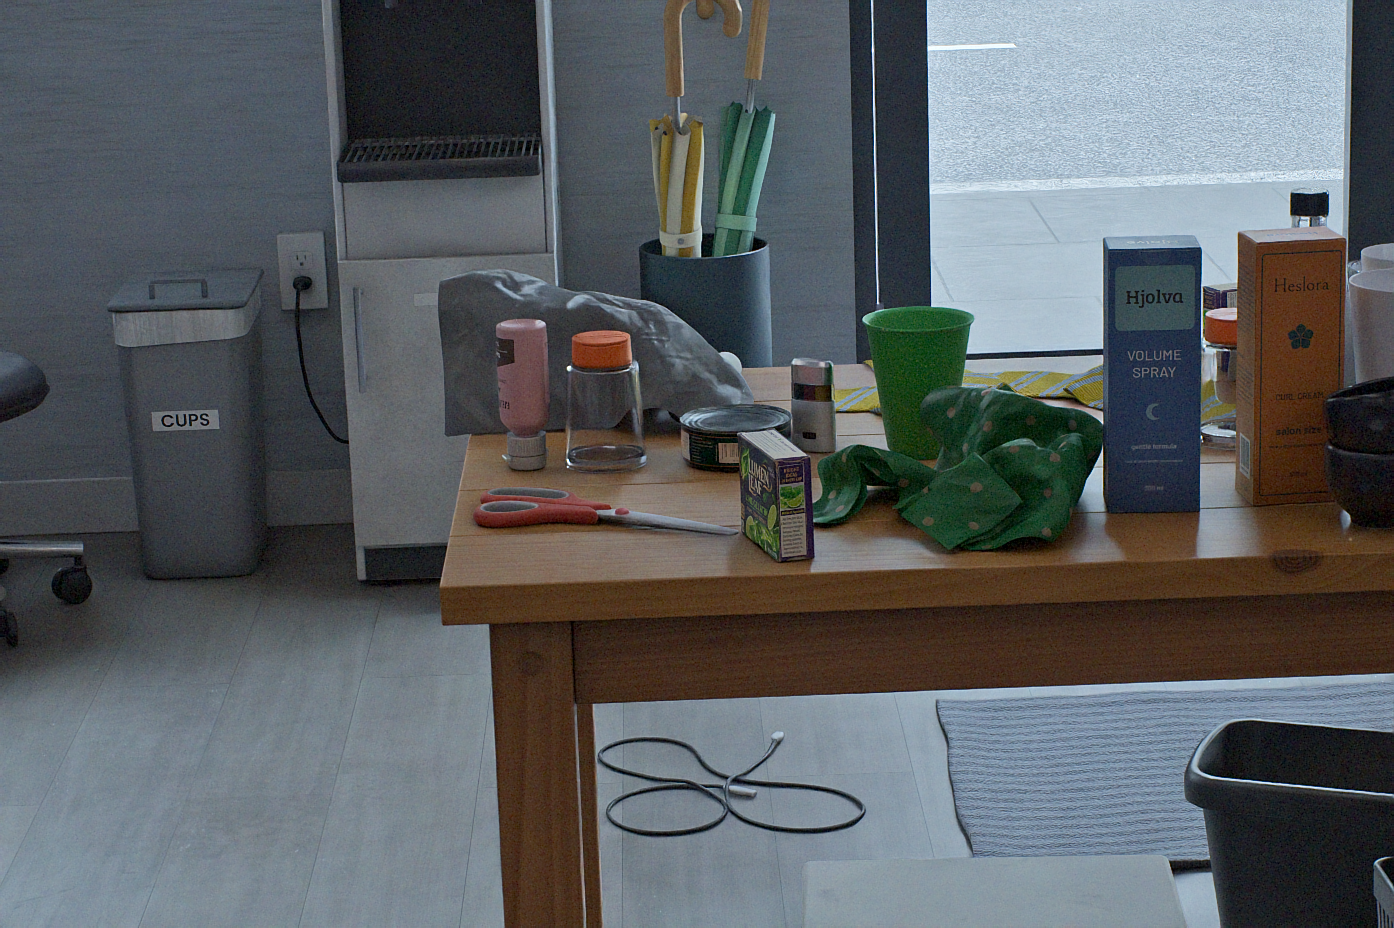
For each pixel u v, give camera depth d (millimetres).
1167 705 4199
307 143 5062
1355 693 4214
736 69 5047
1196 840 3740
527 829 2242
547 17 4719
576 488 2399
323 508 5200
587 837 2781
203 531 4909
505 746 2226
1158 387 2259
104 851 3836
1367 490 2200
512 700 2218
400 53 4780
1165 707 4193
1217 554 2178
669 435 2546
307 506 5199
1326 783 3512
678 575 2172
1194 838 3746
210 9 5006
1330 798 3310
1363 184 5255
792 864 3725
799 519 2187
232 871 3761
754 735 4159
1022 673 2237
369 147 4726
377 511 4803
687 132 4803
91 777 4087
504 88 4796
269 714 4303
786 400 2649
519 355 2424
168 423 4859
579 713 2752
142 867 3782
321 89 5041
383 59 4782
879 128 5216
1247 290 2273
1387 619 2233
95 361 5143
